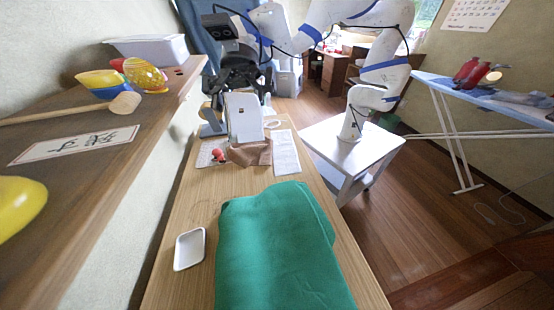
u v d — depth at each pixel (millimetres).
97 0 418
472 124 1294
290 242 374
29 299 80
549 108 840
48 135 186
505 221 1042
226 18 249
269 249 366
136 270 349
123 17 500
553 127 704
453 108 1394
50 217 111
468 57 1223
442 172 1367
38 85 262
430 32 1427
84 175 141
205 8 959
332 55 2201
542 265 760
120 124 205
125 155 161
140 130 196
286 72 2258
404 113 1874
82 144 172
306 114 2154
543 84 936
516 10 966
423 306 732
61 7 326
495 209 1107
